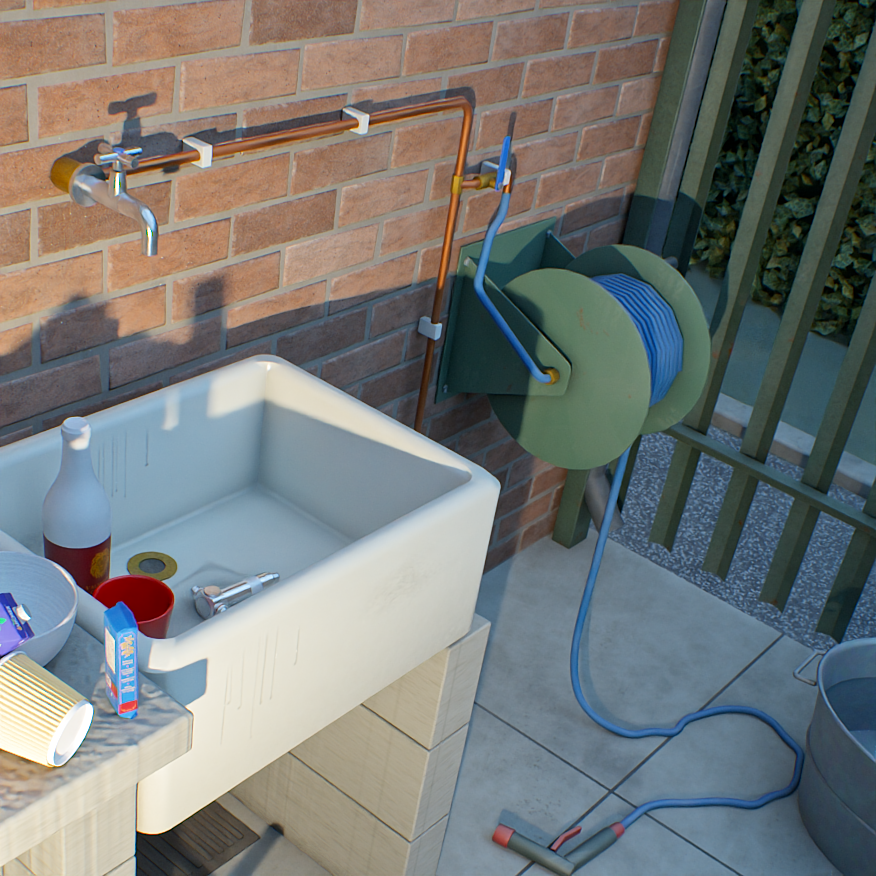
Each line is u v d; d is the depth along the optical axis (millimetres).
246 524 1893
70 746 1197
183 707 1272
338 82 1893
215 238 1847
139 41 1583
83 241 1663
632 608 3038
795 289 2713
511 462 2900
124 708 1239
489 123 2233
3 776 1162
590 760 2591
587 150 2525
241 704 1451
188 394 1774
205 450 1850
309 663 1526
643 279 2417
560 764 2568
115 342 1795
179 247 1800
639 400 2263
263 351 2051
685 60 2543
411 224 2197
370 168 2042
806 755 2519
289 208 1941
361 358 2262
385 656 1668
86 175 1550
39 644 1221
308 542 1880
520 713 2675
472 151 2238
